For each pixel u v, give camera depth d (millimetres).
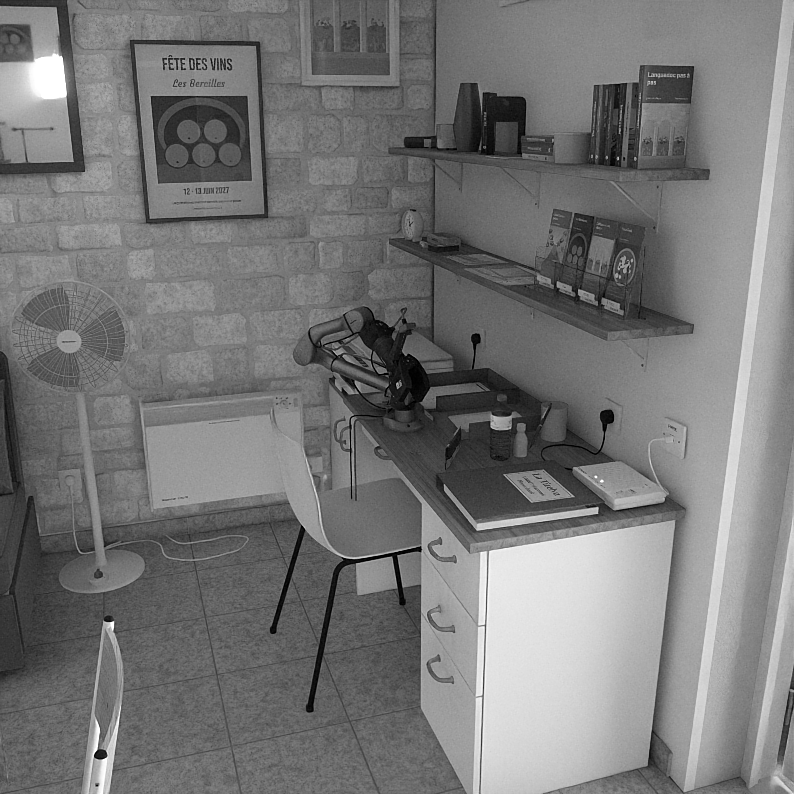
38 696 2526
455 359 3384
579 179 2344
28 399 3185
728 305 1813
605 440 2352
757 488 1918
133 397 3307
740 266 1765
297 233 3305
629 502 1990
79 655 2722
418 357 3135
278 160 3204
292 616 2934
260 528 3566
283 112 3162
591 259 2110
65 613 2954
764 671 2059
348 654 2724
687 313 1950
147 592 3086
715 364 1873
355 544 2470
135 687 2567
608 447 2341
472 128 2716
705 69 1804
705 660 2032
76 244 3067
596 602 2017
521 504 1946
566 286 2187
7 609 2514
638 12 2007
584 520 1950
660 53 1945
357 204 3343
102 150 3004
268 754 2294
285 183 3238
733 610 2010
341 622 2898
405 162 3358
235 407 3332
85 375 3218
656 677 2153
